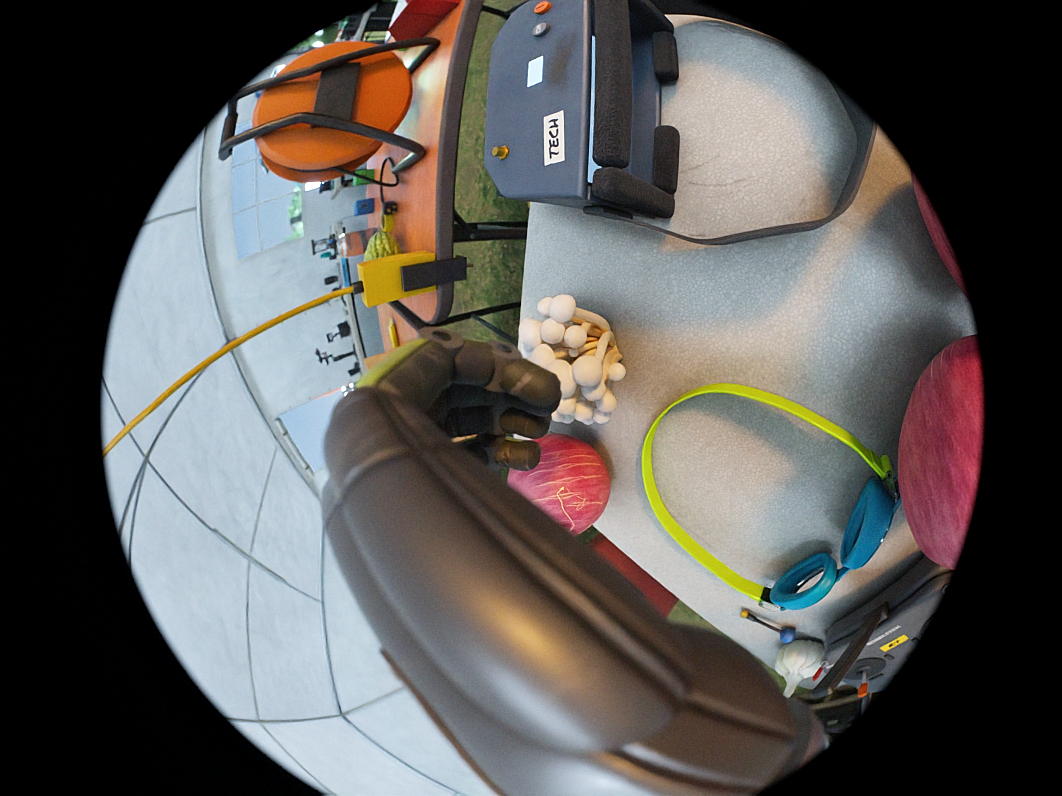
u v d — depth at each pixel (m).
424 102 0.230
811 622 0.122
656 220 0.141
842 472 0.101
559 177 0.099
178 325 0.796
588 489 0.217
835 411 0.100
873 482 0.073
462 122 1.066
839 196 0.052
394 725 1.433
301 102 0.100
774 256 0.099
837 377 0.094
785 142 0.057
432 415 0.080
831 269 0.077
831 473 0.108
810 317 0.097
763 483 0.150
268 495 2.076
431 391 0.059
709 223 0.118
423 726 1.533
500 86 0.085
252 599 1.194
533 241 0.224
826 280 0.081
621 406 0.228
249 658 0.719
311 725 0.757
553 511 0.213
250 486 1.776
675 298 0.157
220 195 0.709
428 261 0.369
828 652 0.076
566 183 0.098
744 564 0.177
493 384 0.086
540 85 0.073
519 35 0.053
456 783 0.947
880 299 0.059
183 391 0.936
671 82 0.074
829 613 0.107
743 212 0.100
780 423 0.131
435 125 0.240
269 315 1.813
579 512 0.215
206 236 0.824
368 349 2.921
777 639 0.154
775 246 0.096
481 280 1.583
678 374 0.178
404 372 0.052
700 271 0.137
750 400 0.143
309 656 1.547
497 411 0.114
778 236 0.092
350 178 1.639
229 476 1.465
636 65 0.074
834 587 0.106
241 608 0.988
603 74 0.056
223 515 1.243
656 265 0.156
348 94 0.136
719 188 0.102
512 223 0.945
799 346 0.108
